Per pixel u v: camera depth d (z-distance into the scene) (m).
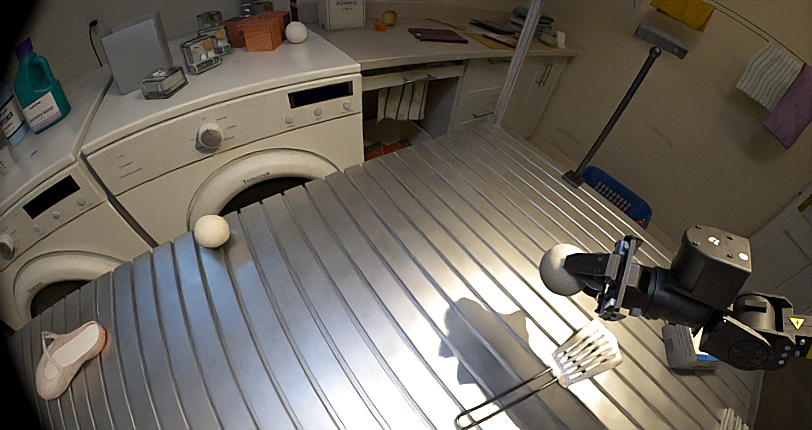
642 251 0.638
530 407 0.359
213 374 0.299
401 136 1.805
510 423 0.340
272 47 0.629
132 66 0.390
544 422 0.345
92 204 0.350
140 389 0.239
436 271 0.497
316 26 1.046
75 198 0.310
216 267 0.409
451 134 0.831
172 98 0.423
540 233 0.612
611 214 0.712
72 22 0.352
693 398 0.378
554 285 0.303
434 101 1.477
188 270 0.390
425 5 1.382
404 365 0.376
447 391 0.370
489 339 0.426
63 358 0.185
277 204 0.530
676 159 1.518
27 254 0.222
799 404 0.895
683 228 1.630
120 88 0.393
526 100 1.807
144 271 0.360
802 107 0.639
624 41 1.465
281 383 0.321
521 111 1.873
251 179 0.599
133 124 0.356
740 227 1.297
